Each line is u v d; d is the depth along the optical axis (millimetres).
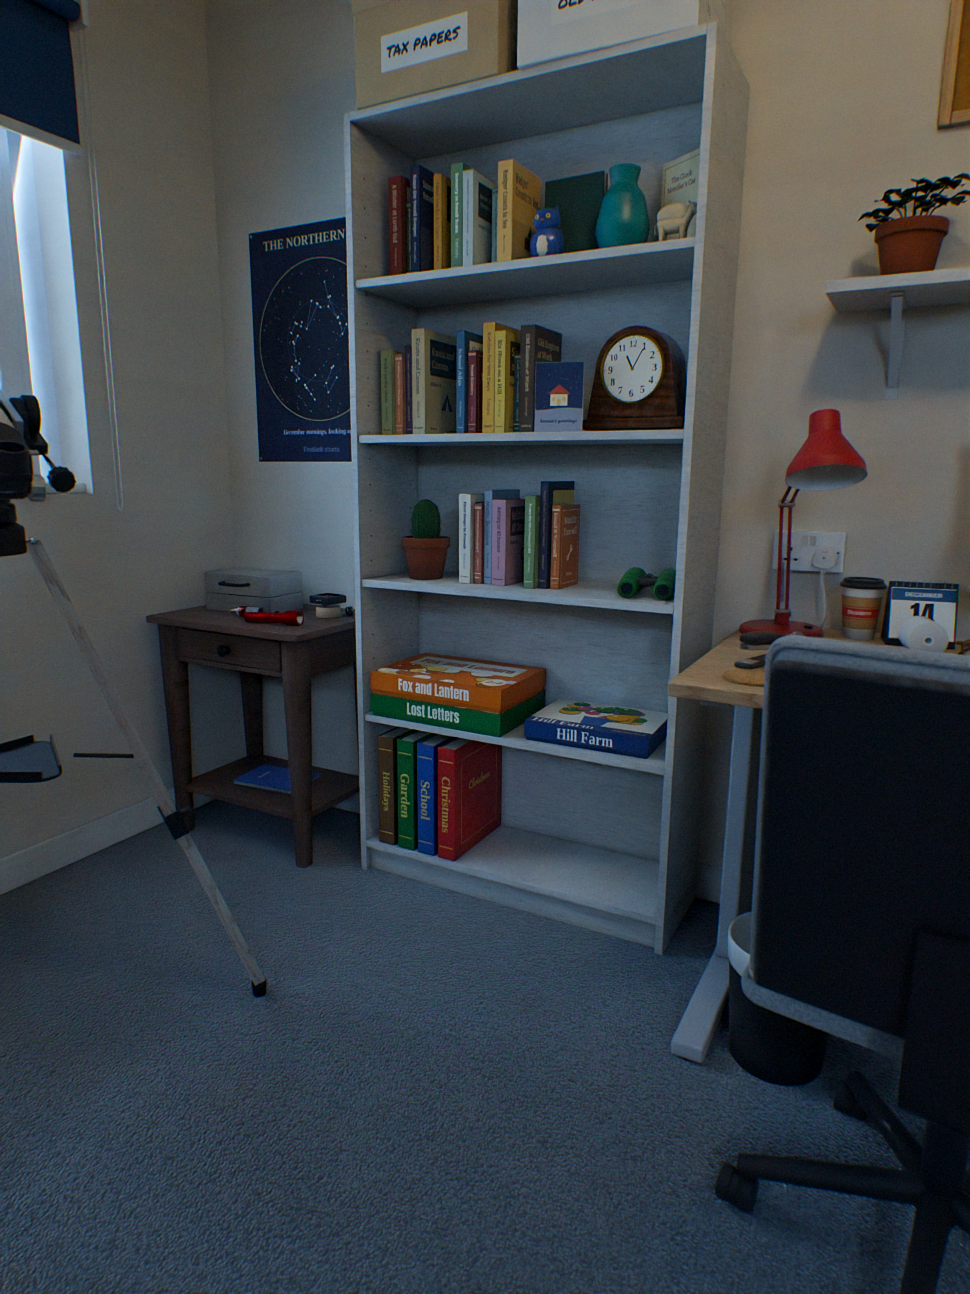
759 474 1858
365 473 2049
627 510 1989
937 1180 1099
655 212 1837
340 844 2394
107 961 1815
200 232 2428
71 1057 1518
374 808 2243
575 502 2050
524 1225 1186
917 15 1573
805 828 873
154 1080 1462
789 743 861
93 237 2133
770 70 1707
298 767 2183
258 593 2347
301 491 2501
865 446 1746
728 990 1673
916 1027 835
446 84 1729
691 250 1588
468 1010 1659
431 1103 1414
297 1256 1137
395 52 1770
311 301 2356
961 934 804
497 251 1841
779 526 1754
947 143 1586
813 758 849
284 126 2299
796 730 853
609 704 2103
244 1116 1382
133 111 2195
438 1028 1605
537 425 1811
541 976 1774
